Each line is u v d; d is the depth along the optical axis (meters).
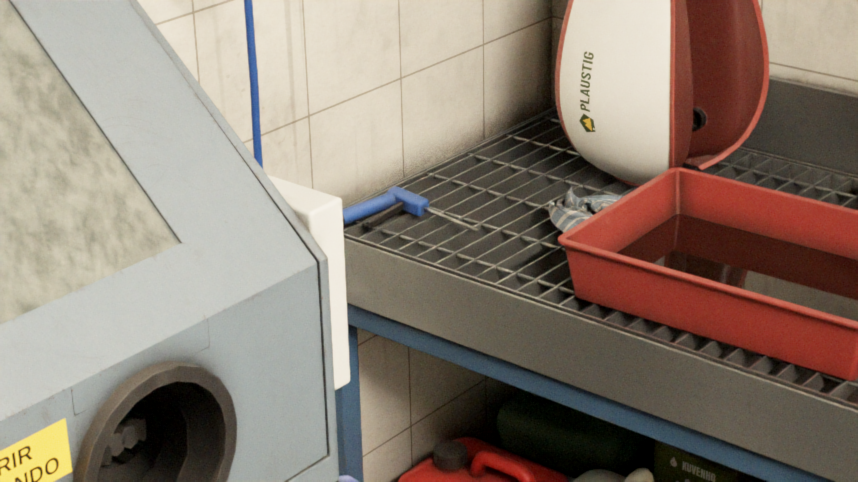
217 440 1.502
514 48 2.726
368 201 2.393
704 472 2.622
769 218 2.250
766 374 1.965
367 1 2.416
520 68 2.754
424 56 2.550
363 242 2.329
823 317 1.913
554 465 2.747
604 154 2.426
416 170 2.606
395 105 2.525
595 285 2.120
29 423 1.334
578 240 2.145
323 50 2.369
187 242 1.495
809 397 1.918
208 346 1.474
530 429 2.748
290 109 2.346
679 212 2.331
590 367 2.119
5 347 1.346
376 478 2.729
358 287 2.349
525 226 2.405
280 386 1.564
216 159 1.562
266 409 1.557
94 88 1.531
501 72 2.715
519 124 2.729
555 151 2.668
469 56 2.638
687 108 2.346
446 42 2.583
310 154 2.403
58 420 1.358
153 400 1.548
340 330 1.645
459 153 2.620
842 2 2.439
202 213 1.521
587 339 2.106
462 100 2.652
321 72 2.377
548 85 2.829
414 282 2.273
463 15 2.599
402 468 2.780
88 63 1.543
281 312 1.539
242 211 1.546
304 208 1.576
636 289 2.080
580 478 2.521
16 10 1.534
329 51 2.379
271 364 1.546
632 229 2.245
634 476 2.436
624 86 2.342
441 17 2.558
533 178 2.576
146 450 1.589
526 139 2.675
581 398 2.161
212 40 2.196
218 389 1.477
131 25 1.594
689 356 2.011
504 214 2.417
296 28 2.315
